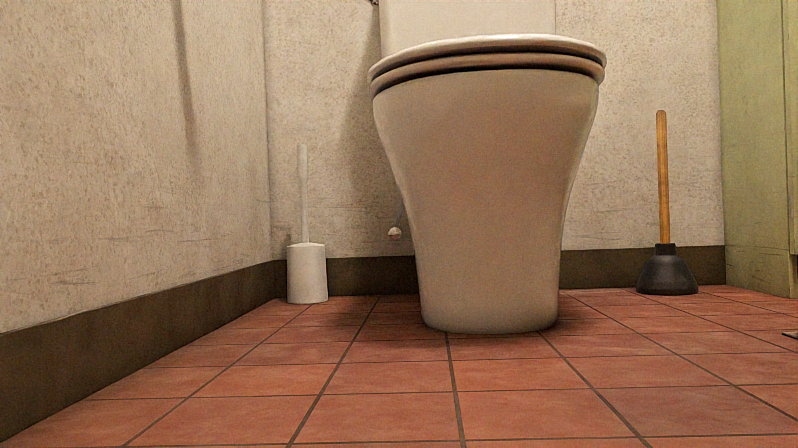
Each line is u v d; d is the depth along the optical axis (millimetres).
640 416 587
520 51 907
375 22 1610
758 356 805
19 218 627
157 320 917
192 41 1118
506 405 636
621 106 1583
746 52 1430
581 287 1585
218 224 1222
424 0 1420
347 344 980
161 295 933
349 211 1618
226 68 1307
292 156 1623
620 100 1583
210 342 1038
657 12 1577
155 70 959
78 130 740
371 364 838
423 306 1122
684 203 1579
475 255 1012
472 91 916
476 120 930
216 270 1201
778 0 1295
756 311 1151
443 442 538
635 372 748
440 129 952
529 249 1014
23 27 644
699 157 1576
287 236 1626
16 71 631
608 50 1583
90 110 768
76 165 733
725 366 761
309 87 1620
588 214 1590
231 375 805
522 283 1017
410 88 957
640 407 614
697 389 668
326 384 743
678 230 1580
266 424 603
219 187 1236
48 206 676
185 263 1050
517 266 1012
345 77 1615
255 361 882
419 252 1103
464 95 919
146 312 882
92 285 758
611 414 596
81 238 738
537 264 1024
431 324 1090
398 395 686
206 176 1165
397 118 999
